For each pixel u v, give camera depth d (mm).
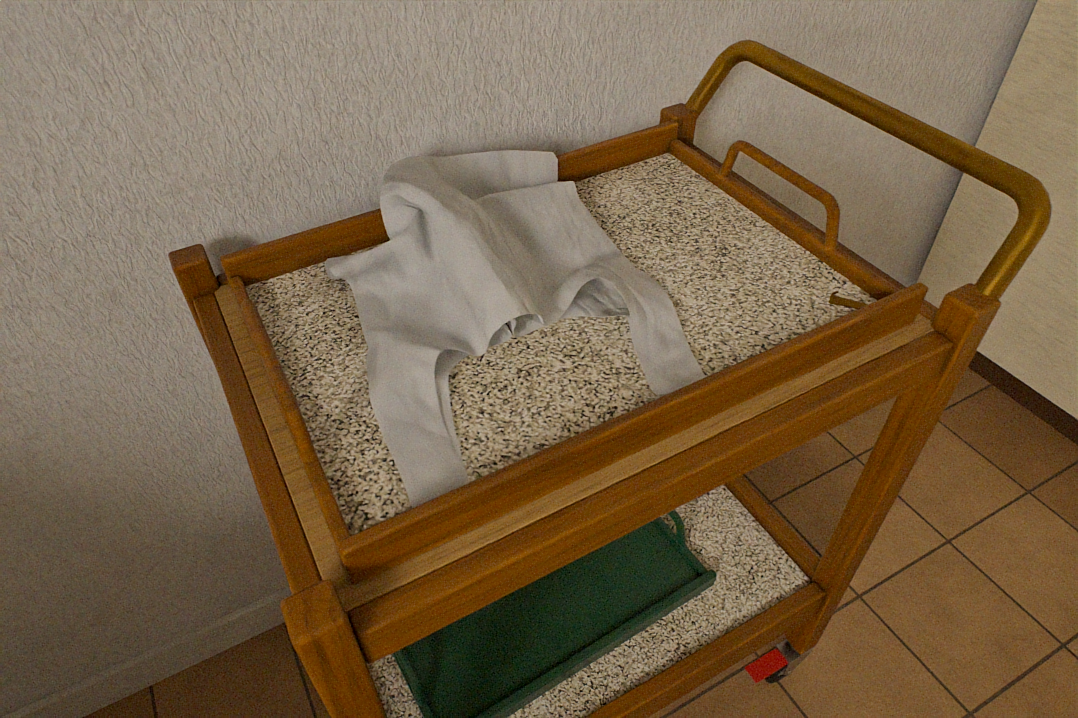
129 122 630
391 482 518
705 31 865
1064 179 1150
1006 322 1321
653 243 713
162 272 725
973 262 1337
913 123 657
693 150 810
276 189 730
